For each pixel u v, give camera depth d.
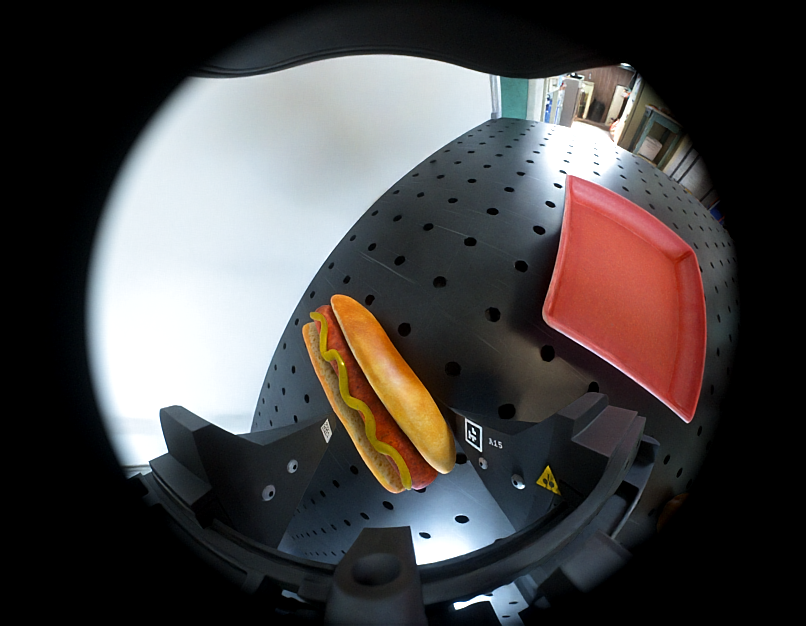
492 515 0.054
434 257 0.133
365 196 0.182
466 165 0.158
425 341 0.116
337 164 0.124
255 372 0.180
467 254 0.122
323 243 0.182
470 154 0.164
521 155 0.131
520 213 0.112
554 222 0.097
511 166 0.131
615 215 0.060
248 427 0.195
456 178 0.155
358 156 0.133
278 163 0.080
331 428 0.071
